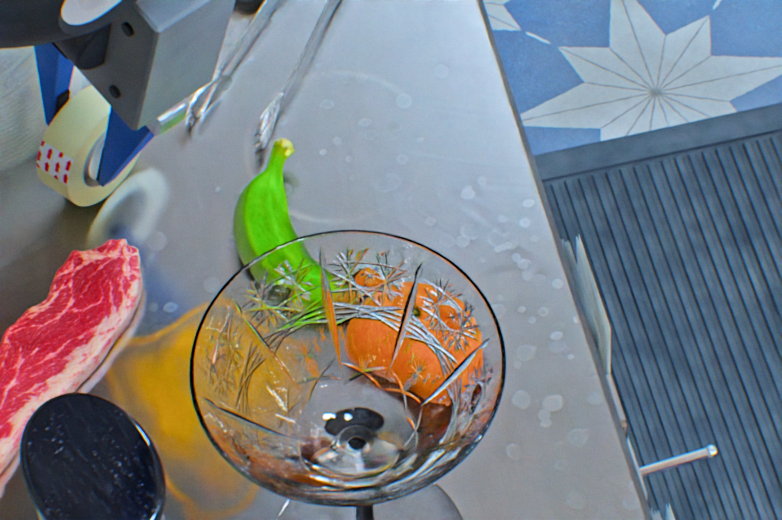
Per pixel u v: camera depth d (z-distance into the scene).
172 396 0.968
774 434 1.776
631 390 1.802
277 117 1.047
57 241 1.014
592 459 0.944
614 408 0.960
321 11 1.081
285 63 1.064
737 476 1.757
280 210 0.995
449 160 1.030
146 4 0.823
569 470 0.942
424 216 1.014
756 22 2.003
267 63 1.065
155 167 1.034
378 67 1.061
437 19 1.075
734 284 1.853
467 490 0.938
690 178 1.912
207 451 0.953
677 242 1.875
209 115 1.050
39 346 0.972
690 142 1.930
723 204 1.893
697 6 2.016
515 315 0.984
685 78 1.973
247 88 1.057
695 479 1.757
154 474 0.792
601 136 1.943
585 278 1.044
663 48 1.992
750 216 1.888
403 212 1.016
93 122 0.982
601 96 1.966
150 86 0.860
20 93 1.004
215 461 0.950
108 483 0.791
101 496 0.788
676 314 1.837
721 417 1.786
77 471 0.794
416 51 1.065
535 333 0.979
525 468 0.943
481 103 1.047
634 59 1.986
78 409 0.808
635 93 1.966
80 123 0.983
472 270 0.997
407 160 1.031
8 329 0.979
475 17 1.075
